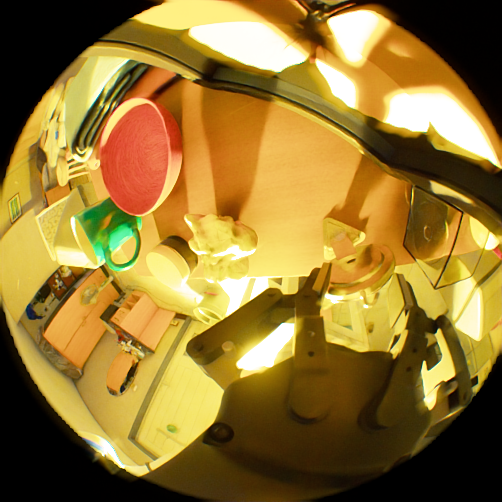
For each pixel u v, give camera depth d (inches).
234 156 5.40
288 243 6.98
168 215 7.49
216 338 2.41
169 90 3.91
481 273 8.23
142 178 5.87
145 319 71.52
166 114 3.15
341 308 50.13
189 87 3.86
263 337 3.18
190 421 30.36
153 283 67.86
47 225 20.82
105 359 48.62
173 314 76.77
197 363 2.11
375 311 48.27
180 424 28.34
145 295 75.46
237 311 3.01
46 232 20.51
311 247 6.85
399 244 5.71
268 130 4.66
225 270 6.11
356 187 5.05
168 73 3.04
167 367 51.97
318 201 5.71
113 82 2.00
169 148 3.60
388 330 54.28
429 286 36.86
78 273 66.43
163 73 3.02
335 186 5.25
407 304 2.34
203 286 58.00
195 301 65.98
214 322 55.47
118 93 2.88
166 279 7.75
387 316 48.88
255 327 2.86
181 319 75.09
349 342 12.66
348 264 4.85
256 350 16.86
